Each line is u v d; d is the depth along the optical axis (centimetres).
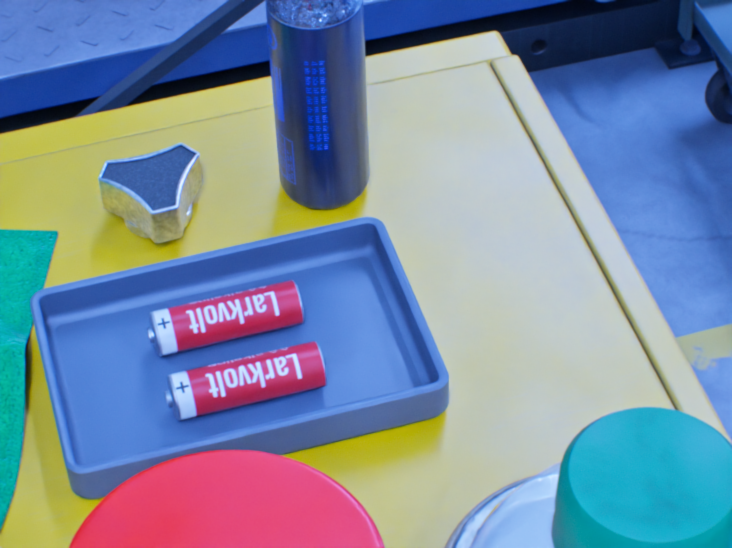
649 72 231.9
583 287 59.8
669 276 206.0
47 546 53.1
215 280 60.0
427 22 216.3
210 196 63.6
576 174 63.7
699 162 219.5
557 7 229.9
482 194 63.2
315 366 55.7
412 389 54.9
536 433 55.5
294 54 57.7
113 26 209.9
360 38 58.3
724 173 217.9
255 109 66.9
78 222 62.9
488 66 68.2
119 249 61.9
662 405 56.1
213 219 62.8
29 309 59.7
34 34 209.5
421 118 66.1
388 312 58.9
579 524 30.5
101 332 58.8
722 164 219.1
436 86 67.4
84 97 209.7
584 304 59.3
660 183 217.0
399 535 53.0
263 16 210.1
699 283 205.0
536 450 55.1
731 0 215.8
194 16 210.6
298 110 59.4
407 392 54.8
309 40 57.2
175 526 41.6
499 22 228.1
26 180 64.5
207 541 41.3
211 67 211.9
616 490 30.7
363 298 59.4
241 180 64.1
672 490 30.7
